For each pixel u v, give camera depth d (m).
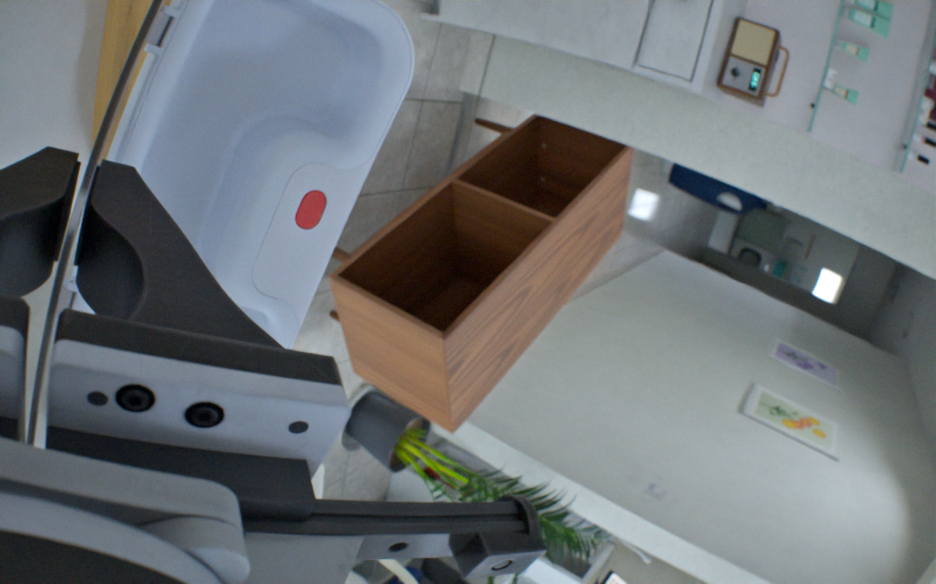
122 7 0.355
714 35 1.328
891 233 1.437
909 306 5.160
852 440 2.914
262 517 0.085
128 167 0.125
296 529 0.087
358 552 0.097
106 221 0.106
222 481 0.081
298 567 0.083
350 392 2.313
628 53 1.444
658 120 1.760
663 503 2.147
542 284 1.836
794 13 1.446
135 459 0.075
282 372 0.085
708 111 1.671
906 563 1.958
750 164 1.636
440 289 2.122
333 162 0.225
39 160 0.109
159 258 0.106
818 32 1.421
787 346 3.991
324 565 0.085
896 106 1.343
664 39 1.402
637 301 4.085
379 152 1.893
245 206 0.217
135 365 0.071
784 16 1.465
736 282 5.203
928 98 1.177
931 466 2.798
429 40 1.850
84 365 0.067
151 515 0.061
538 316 1.919
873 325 6.878
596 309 3.770
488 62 2.022
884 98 1.359
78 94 0.385
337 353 2.144
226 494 0.069
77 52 0.368
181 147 0.224
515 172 2.223
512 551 0.105
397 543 0.102
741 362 3.556
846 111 1.432
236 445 0.085
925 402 3.483
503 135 2.163
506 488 2.023
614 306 3.892
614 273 4.487
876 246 1.470
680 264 5.234
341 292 1.639
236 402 0.079
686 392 3.024
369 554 0.098
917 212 1.380
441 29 1.872
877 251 6.887
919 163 1.339
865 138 1.418
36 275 0.107
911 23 1.254
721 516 2.128
